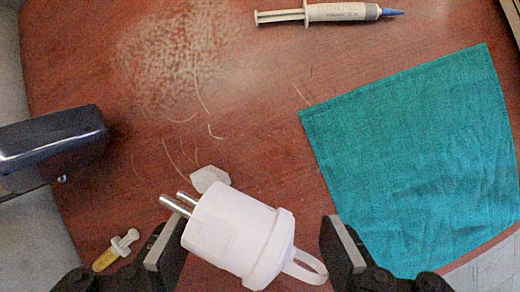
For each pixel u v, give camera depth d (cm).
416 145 21.3
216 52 23.7
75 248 29.6
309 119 22.7
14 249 20.1
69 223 29.0
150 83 25.1
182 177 25.4
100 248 28.4
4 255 18.4
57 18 26.8
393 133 21.6
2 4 25.1
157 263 6.9
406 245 22.1
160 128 25.3
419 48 20.5
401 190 21.8
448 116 20.5
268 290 25.1
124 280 5.9
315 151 22.9
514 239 85.1
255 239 8.1
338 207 23.0
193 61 24.1
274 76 23.1
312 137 22.8
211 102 24.2
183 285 26.7
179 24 24.0
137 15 24.7
